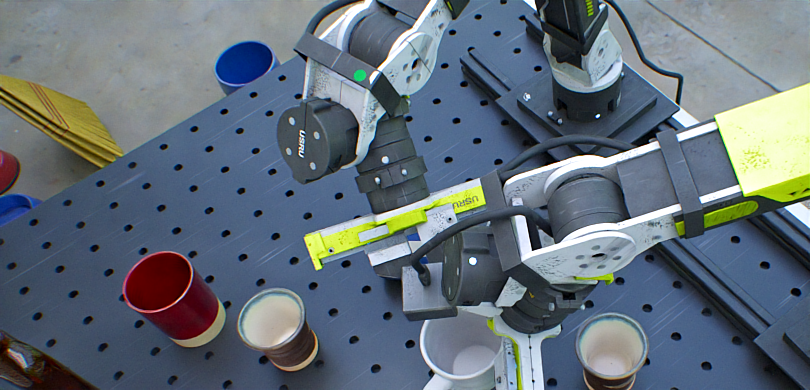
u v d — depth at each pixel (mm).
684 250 986
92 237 1096
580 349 865
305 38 638
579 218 530
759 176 505
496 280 571
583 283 596
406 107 688
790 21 2426
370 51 644
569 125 1068
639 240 542
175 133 1183
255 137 1167
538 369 662
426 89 1190
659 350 948
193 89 2468
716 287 951
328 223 1078
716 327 957
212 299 974
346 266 1055
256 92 1213
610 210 532
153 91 2477
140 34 2615
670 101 1095
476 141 1142
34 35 2652
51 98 2242
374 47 641
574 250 530
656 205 526
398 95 655
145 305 956
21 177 2337
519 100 1097
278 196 1108
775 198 512
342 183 1111
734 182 514
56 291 1055
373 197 702
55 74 2549
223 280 1044
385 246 719
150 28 2626
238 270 1050
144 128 2400
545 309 624
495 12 1263
